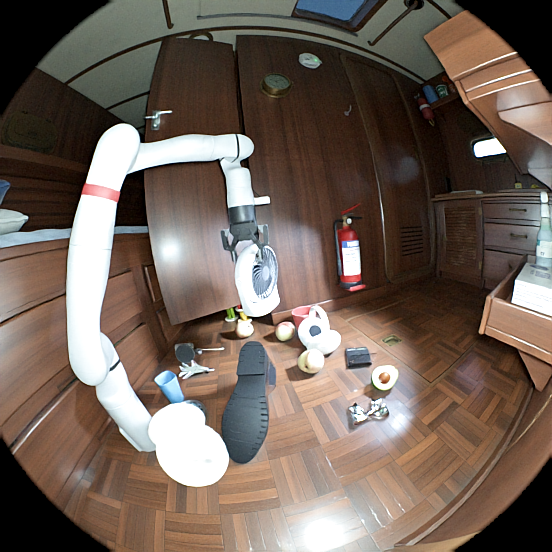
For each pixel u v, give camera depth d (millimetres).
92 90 455
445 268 1103
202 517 133
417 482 149
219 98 659
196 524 113
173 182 643
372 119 877
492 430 148
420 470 171
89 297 214
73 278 190
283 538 103
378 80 822
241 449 285
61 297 261
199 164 689
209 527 113
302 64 697
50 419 112
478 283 861
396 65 753
